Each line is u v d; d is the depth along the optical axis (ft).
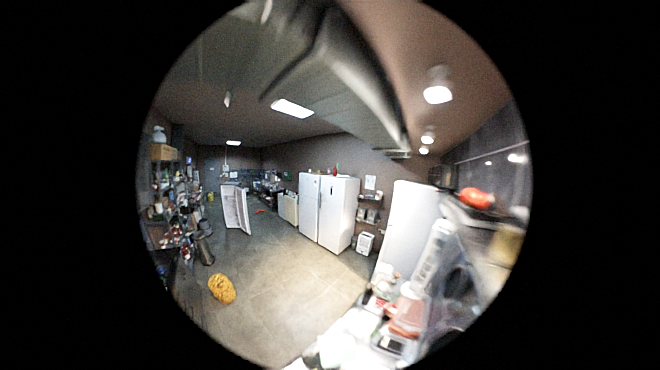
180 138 4.069
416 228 3.895
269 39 0.356
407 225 4.134
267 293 3.893
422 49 0.512
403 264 4.133
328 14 0.375
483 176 1.198
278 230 10.209
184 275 1.470
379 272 3.356
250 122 6.919
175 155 3.258
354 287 5.030
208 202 12.452
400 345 0.776
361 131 2.413
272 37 0.345
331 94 1.120
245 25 0.195
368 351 0.819
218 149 15.000
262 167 21.669
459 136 2.063
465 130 1.639
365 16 0.355
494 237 0.417
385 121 1.763
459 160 2.534
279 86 0.923
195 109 3.103
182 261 1.779
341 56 0.704
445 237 1.784
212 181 14.854
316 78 0.845
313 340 2.015
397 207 4.401
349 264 6.921
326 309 3.629
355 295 4.487
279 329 2.213
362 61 0.981
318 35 0.444
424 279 1.968
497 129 0.673
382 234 7.812
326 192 7.919
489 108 0.653
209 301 1.924
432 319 0.951
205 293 2.159
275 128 8.885
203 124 5.276
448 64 0.518
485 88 0.446
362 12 0.321
